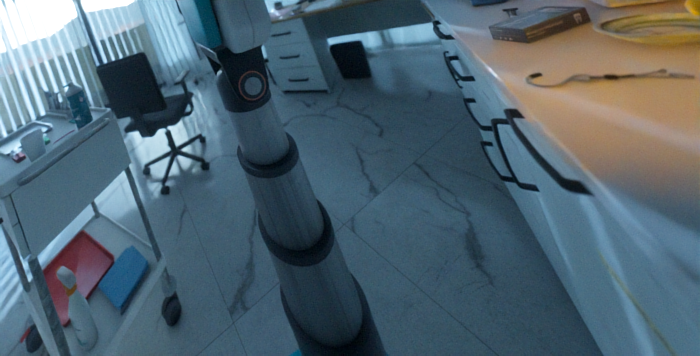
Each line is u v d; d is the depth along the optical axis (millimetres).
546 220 553
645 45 338
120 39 5534
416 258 846
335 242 432
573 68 345
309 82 2044
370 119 1552
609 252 322
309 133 1629
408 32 2182
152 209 1486
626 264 293
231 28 375
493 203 916
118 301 834
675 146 223
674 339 257
